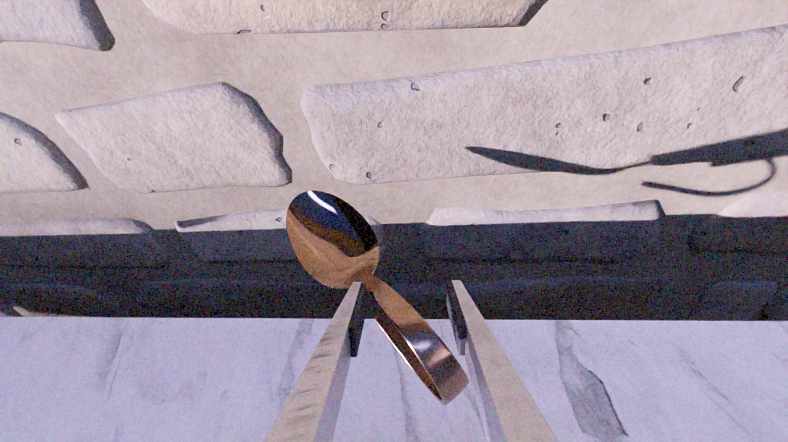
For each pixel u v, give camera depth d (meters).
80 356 0.196
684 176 0.245
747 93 0.199
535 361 0.167
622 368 0.160
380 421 0.154
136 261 0.352
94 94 0.236
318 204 0.183
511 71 0.201
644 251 0.292
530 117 0.217
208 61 0.215
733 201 0.257
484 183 0.262
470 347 0.097
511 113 0.216
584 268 0.320
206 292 0.382
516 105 0.212
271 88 0.225
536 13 0.186
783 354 0.157
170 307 0.409
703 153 0.226
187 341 0.196
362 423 0.154
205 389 0.173
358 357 0.178
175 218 0.314
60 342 0.205
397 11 0.184
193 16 0.193
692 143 0.222
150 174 0.272
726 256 0.293
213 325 0.203
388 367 0.172
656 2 0.178
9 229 0.335
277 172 0.264
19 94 0.240
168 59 0.216
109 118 0.241
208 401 0.169
